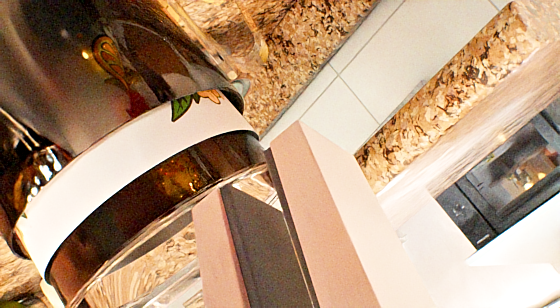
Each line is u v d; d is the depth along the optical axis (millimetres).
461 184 3915
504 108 655
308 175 100
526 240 3744
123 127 386
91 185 379
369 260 90
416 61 833
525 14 470
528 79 576
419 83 821
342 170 106
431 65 823
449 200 3991
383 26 847
